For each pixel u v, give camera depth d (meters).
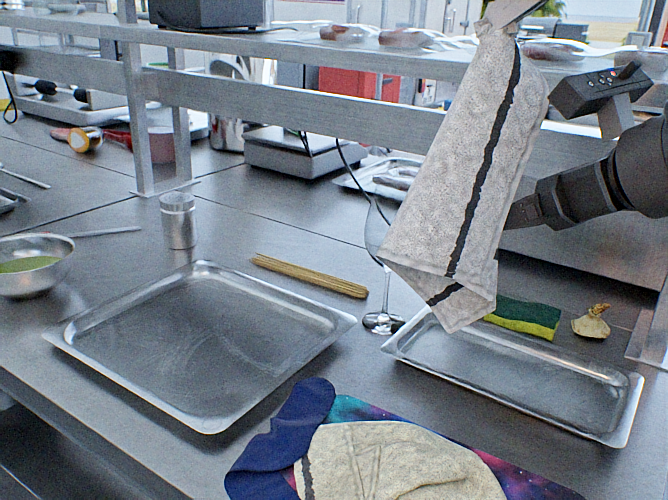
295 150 1.569
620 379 0.773
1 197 1.345
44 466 1.093
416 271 0.668
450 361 0.814
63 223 1.223
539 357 0.831
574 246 1.052
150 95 1.337
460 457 0.565
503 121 0.531
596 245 1.029
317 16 7.266
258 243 1.168
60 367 0.768
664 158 0.465
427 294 0.686
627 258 1.006
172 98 1.331
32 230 1.182
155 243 1.147
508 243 1.124
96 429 0.664
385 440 0.657
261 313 0.914
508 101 0.525
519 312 0.899
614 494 0.606
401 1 6.571
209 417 0.661
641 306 0.988
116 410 0.695
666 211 0.493
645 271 0.996
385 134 1.038
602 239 1.019
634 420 0.716
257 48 0.981
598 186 0.516
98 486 1.054
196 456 0.632
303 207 1.372
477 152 0.537
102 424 0.672
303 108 1.124
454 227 0.554
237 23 1.157
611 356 0.844
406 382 0.768
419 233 0.555
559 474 0.629
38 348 0.805
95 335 0.839
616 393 0.762
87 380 0.745
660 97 0.667
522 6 0.488
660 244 0.968
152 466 0.616
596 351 0.854
